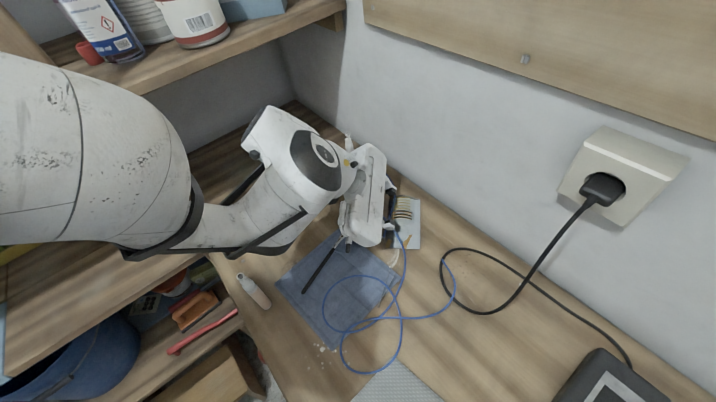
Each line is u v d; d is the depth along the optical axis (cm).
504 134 44.8
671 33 24.6
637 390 39.0
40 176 15.1
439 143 57.5
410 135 63.4
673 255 35.4
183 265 66.7
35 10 58.1
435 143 58.5
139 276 65.2
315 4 54.1
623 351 44.8
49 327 60.1
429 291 54.9
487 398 43.8
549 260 51.6
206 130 91.6
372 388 46.0
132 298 63.2
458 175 58.3
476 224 62.3
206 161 87.9
